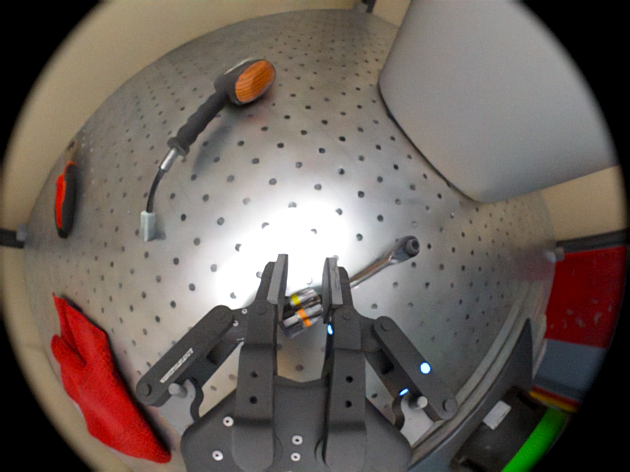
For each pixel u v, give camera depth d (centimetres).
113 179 11.6
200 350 5.4
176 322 11.0
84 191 10.8
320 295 11.2
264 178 13.3
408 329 12.9
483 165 10.5
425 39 6.7
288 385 5.1
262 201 13.1
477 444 5.7
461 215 15.1
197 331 6.1
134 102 13.0
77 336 7.6
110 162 11.7
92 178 11.1
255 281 12.3
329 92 15.4
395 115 15.1
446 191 15.3
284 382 5.2
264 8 16.6
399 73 11.5
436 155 13.9
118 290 10.5
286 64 15.6
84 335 8.2
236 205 12.8
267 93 14.6
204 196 12.8
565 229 16.8
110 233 11.0
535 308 11.0
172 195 12.6
